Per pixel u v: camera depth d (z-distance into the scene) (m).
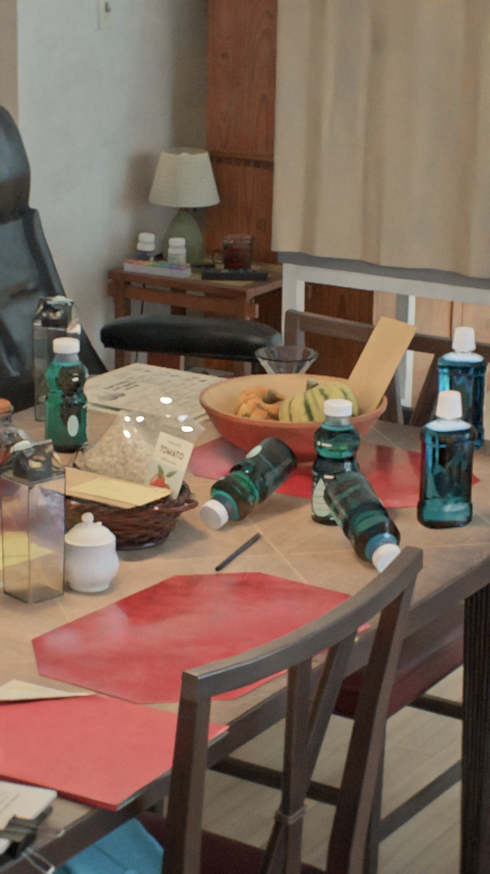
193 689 2.361
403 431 3.788
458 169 5.073
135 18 6.078
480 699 3.564
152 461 3.247
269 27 6.073
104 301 6.165
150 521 3.149
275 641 2.479
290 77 5.220
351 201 5.223
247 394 3.635
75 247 6.006
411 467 3.580
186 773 2.407
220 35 6.158
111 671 2.738
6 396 4.866
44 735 2.539
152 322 5.389
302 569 3.113
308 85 5.211
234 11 6.118
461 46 5.000
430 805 4.128
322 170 5.226
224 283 5.928
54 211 5.897
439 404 3.262
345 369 6.195
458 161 5.069
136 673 2.733
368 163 5.175
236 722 2.614
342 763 4.300
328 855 2.854
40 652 2.794
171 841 2.452
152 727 2.565
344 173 5.211
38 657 2.778
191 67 6.357
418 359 6.414
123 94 6.086
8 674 2.730
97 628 2.876
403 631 2.786
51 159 5.849
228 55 6.160
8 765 2.460
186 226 6.152
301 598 2.995
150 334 5.385
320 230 5.263
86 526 3.009
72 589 3.021
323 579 3.075
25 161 5.279
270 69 6.101
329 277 5.328
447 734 4.439
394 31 5.052
